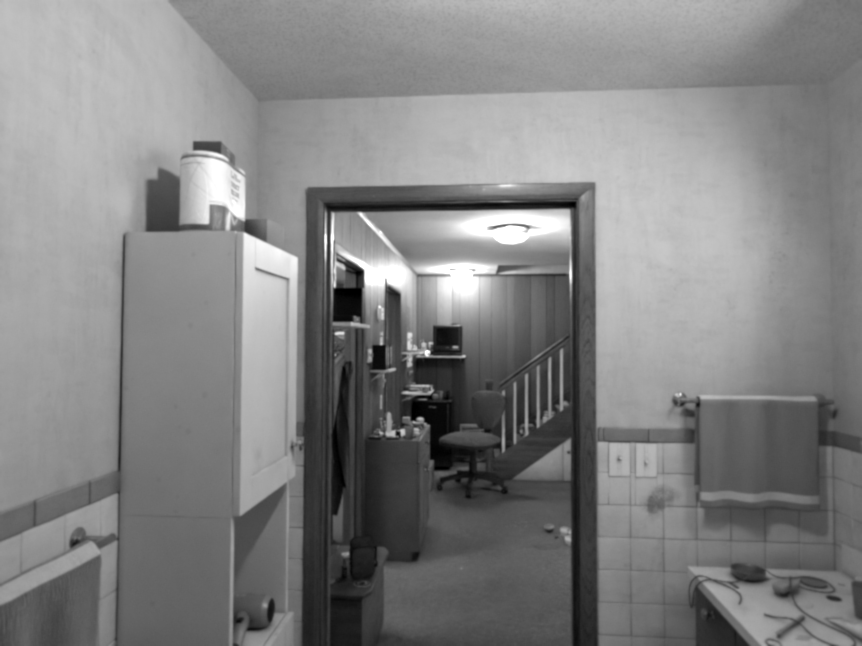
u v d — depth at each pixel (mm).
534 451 6585
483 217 4174
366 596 2570
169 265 1328
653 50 1781
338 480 3051
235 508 1300
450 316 7658
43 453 1097
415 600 3518
